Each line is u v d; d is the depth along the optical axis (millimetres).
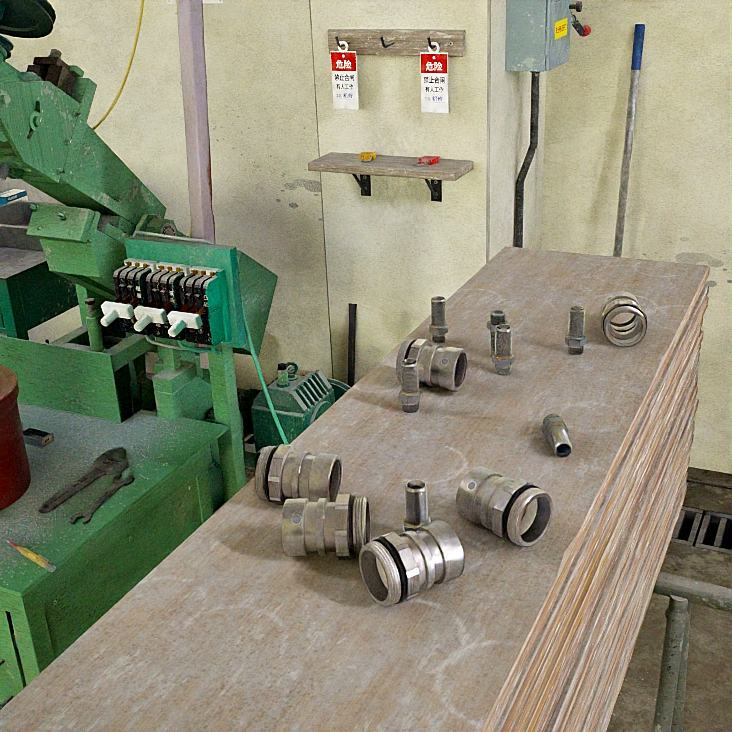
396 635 722
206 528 859
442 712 651
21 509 1897
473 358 1160
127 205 2271
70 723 655
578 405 1041
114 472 2005
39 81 1904
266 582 786
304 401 2484
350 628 731
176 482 2025
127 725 652
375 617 741
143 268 2068
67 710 666
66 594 1782
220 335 2037
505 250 1520
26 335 2723
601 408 1032
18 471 1912
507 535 800
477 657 697
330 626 734
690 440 1516
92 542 1810
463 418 1025
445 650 705
